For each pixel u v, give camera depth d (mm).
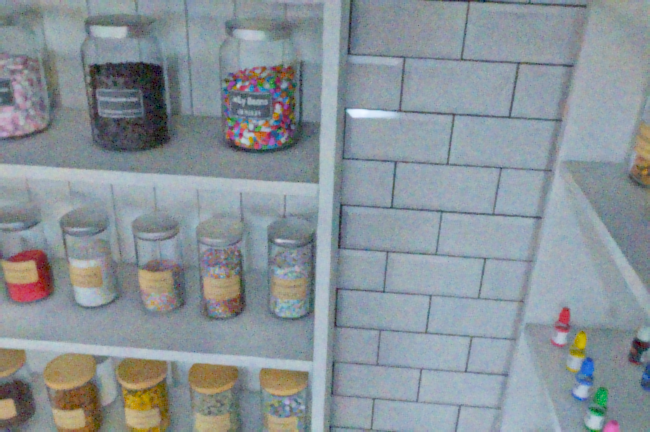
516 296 1346
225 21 1121
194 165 994
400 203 1268
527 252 1297
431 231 1291
